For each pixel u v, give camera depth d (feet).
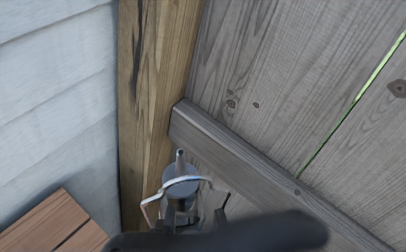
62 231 1.540
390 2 0.885
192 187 0.772
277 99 1.393
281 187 1.512
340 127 1.251
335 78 1.154
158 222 0.696
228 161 1.663
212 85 1.616
